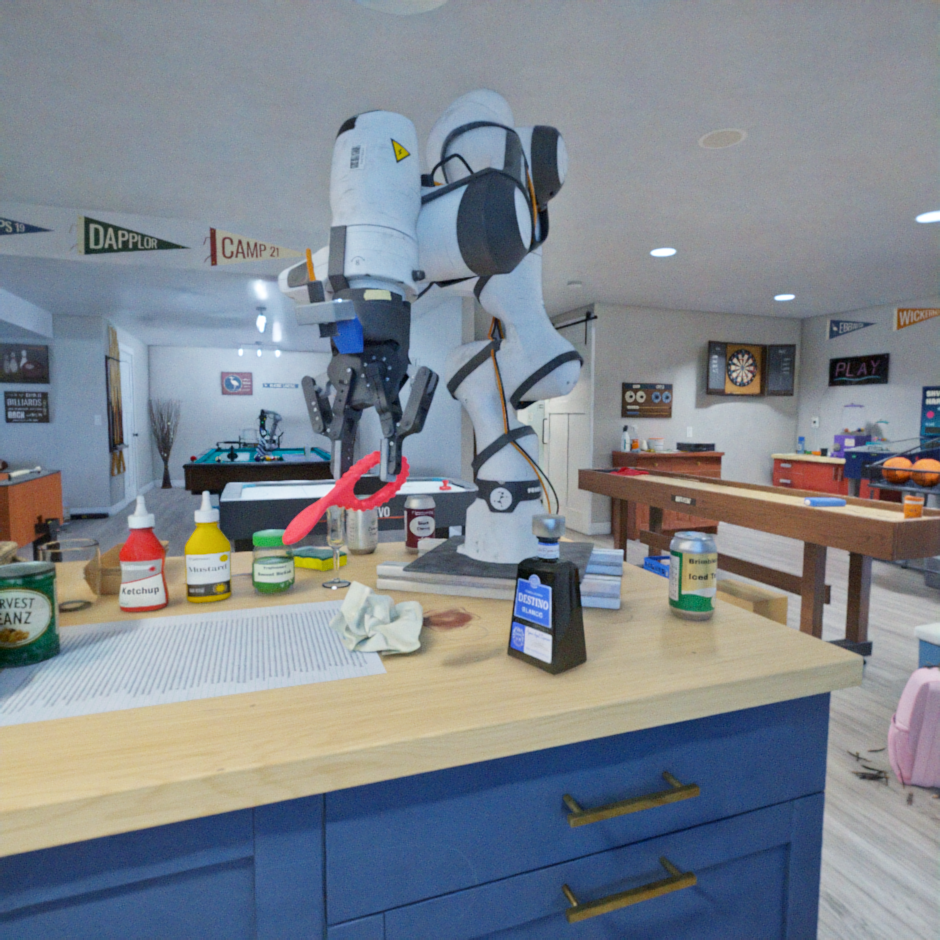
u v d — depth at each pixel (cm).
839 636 333.7
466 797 61.1
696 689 66.8
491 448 103.8
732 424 668.7
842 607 384.8
